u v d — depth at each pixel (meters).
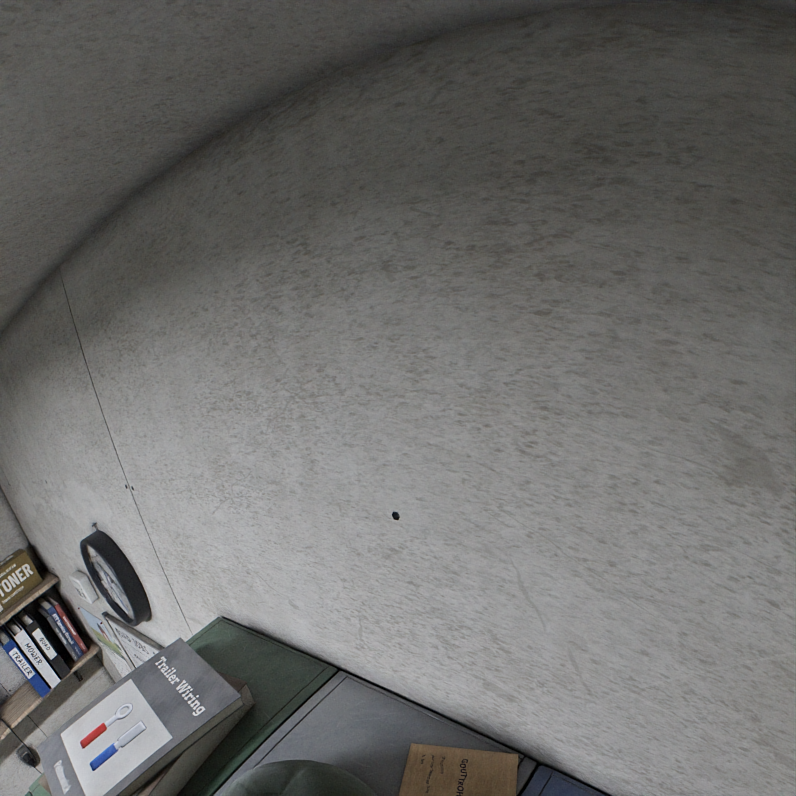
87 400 0.431
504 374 0.233
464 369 0.242
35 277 0.231
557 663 0.408
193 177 0.147
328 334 0.254
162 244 0.206
